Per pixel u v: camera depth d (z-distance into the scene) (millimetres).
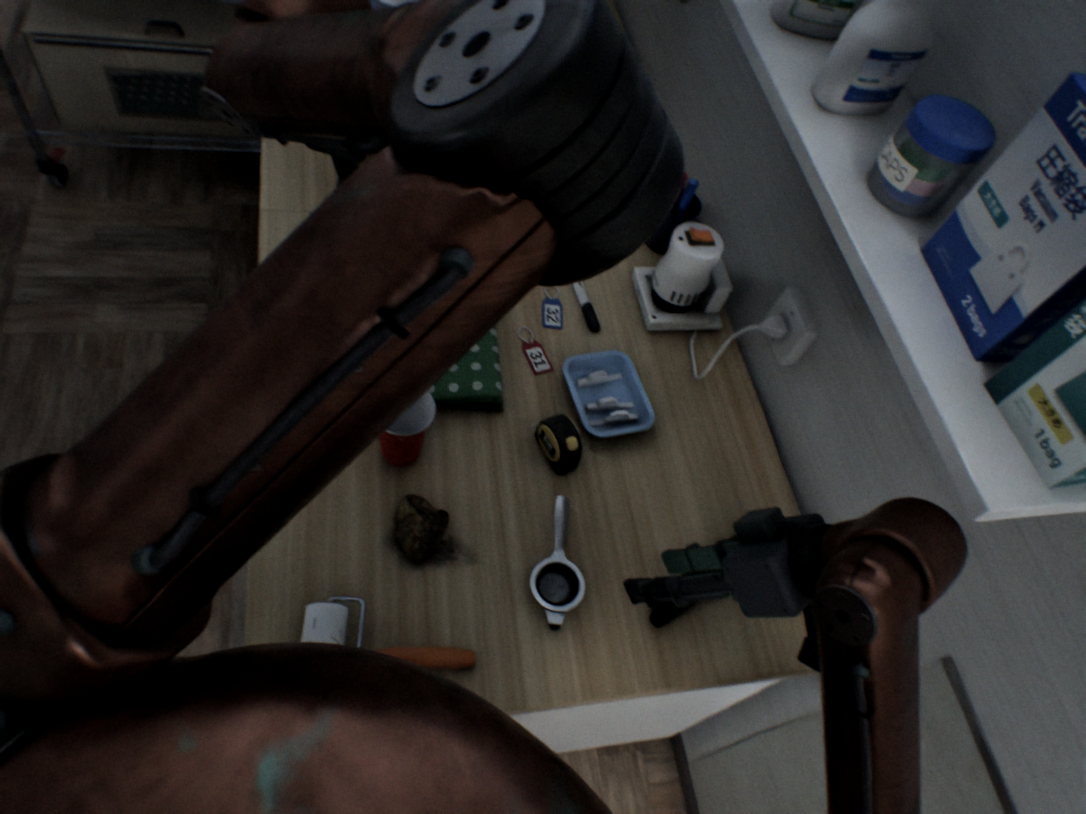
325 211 323
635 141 302
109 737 321
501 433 1072
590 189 301
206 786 313
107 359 1857
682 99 1438
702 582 716
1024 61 720
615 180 303
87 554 307
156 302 1969
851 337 983
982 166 773
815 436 1068
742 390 1191
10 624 312
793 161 1094
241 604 1604
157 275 2014
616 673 920
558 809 342
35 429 1731
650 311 1208
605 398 1102
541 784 348
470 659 878
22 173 2117
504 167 286
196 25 1856
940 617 852
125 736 322
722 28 1280
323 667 360
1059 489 595
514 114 271
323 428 312
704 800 1459
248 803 313
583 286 1228
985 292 643
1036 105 710
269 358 299
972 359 656
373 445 1027
